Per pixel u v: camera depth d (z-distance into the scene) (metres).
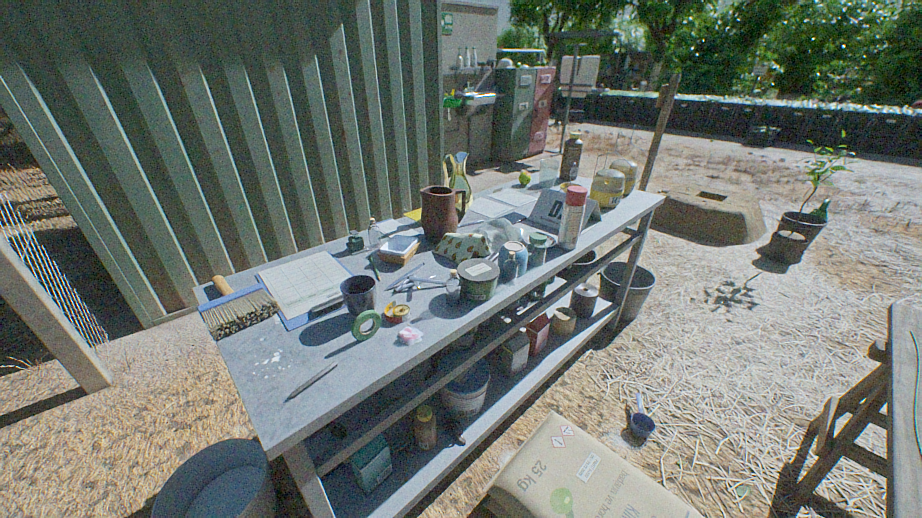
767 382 1.656
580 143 1.677
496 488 1.077
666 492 1.030
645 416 1.462
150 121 1.698
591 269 1.359
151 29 1.595
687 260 2.660
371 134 2.520
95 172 1.652
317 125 2.239
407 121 2.705
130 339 1.953
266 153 2.101
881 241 2.874
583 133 7.104
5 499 1.244
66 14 1.412
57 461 1.360
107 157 1.646
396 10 2.305
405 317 0.828
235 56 1.823
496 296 0.919
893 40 7.707
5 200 3.801
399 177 2.835
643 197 1.555
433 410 1.322
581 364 1.770
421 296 0.921
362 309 0.801
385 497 1.061
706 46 11.693
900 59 7.307
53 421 1.512
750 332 1.956
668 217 3.141
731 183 4.208
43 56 1.420
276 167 2.188
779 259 2.600
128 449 1.400
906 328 1.089
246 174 2.089
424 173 2.997
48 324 1.438
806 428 1.454
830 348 1.852
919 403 0.855
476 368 1.284
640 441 1.418
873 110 5.491
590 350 1.846
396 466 1.141
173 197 1.892
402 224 1.314
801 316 2.081
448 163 4.761
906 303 2.175
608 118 8.414
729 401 1.569
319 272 1.019
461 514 1.192
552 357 1.550
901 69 7.188
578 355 1.823
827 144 5.825
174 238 1.955
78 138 1.573
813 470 1.191
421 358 0.757
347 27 2.153
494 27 4.394
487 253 1.094
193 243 2.041
